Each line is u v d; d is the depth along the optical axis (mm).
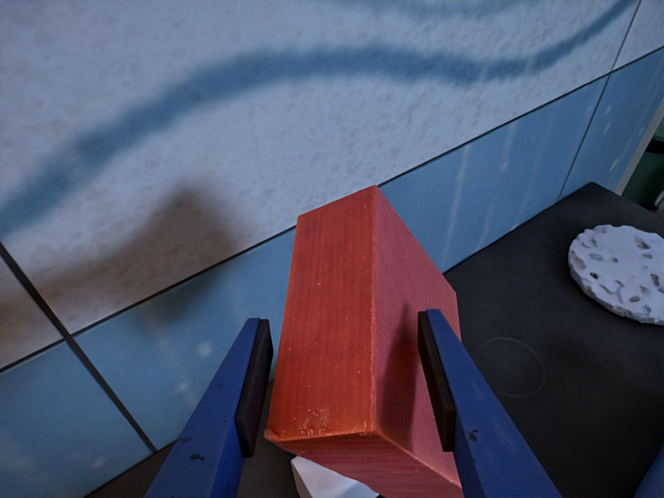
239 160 222
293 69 210
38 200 178
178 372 289
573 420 327
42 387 232
